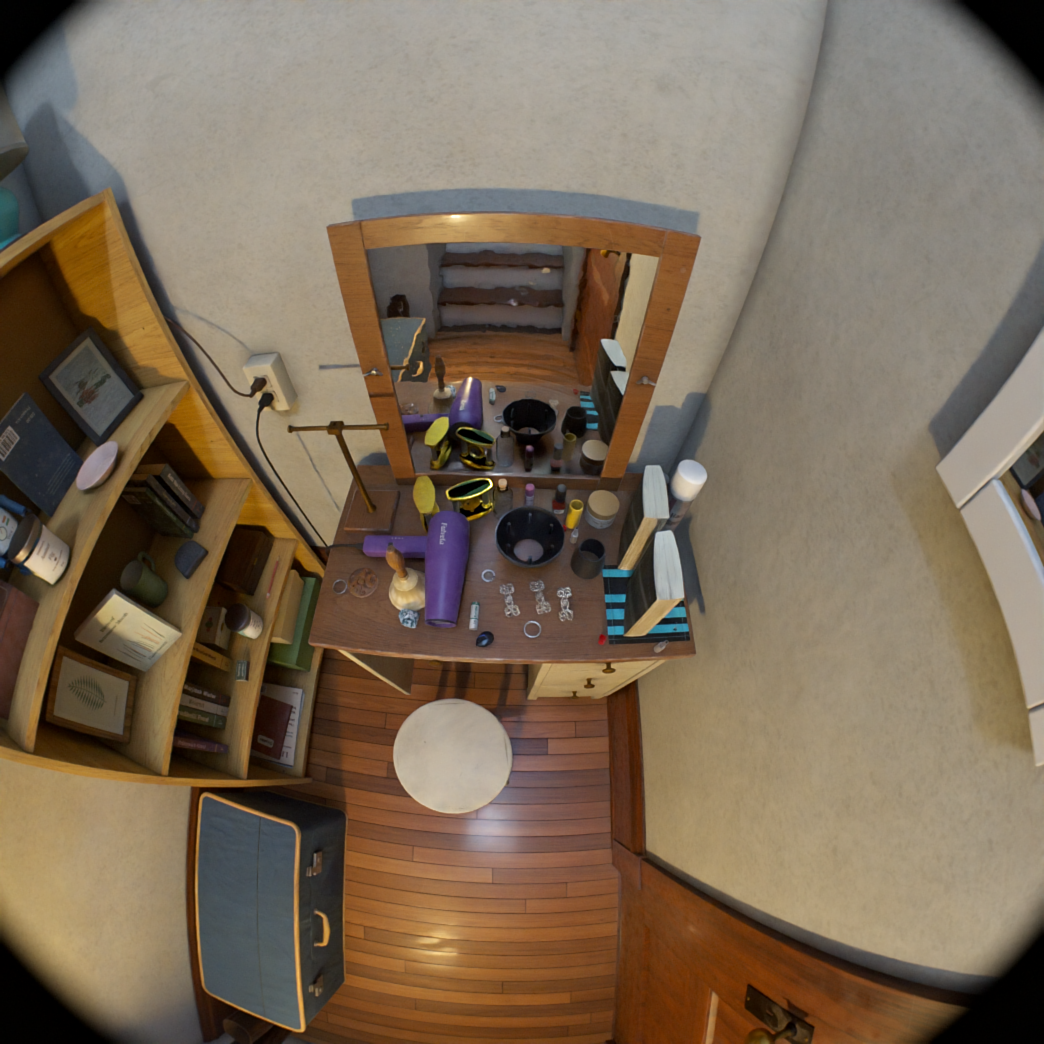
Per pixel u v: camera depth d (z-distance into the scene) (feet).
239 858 1.922
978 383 0.535
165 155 0.888
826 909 0.656
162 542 2.366
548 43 0.802
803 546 1.386
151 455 2.340
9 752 0.465
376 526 2.416
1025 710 0.312
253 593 3.183
